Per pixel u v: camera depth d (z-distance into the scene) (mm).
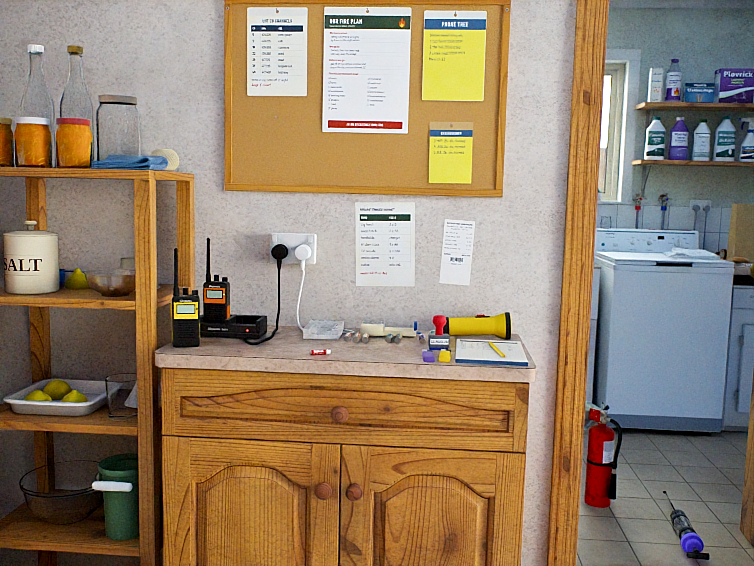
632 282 3802
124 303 1588
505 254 1826
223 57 1822
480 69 1767
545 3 1750
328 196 1842
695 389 3841
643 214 4432
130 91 1849
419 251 1841
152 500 1636
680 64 4321
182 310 1590
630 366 3853
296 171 1832
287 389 1567
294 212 1854
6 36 1857
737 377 3932
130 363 1933
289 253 1840
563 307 1812
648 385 3857
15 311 1940
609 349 3852
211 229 1875
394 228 1838
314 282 1871
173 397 1576
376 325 1767
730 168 4368
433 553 1573
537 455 1879
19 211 1907
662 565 2519
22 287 1636
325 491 1540
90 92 1857
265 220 1861
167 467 1596
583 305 1808
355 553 1586
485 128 1785
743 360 3884
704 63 4311
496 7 1751
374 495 1580
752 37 4274
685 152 4236
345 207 1842
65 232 1905
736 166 4295
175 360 1546
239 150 1837
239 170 1843
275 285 1879
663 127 4244
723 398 3837
